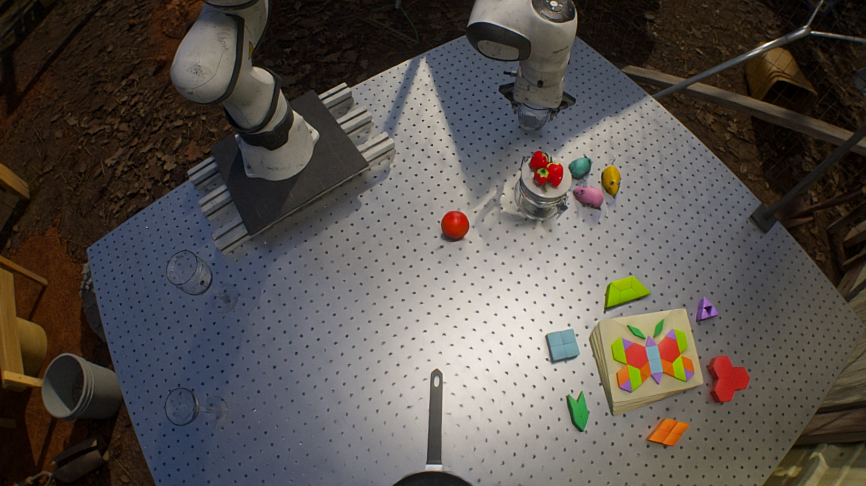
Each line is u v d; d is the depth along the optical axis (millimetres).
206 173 907
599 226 859
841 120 1916
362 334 773
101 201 1772
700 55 2129
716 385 681
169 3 2554
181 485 641
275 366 755
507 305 791
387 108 1018
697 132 1859
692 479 625
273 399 719
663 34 2207
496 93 1033
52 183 1854
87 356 1427
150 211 910
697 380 683
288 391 726
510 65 1080
